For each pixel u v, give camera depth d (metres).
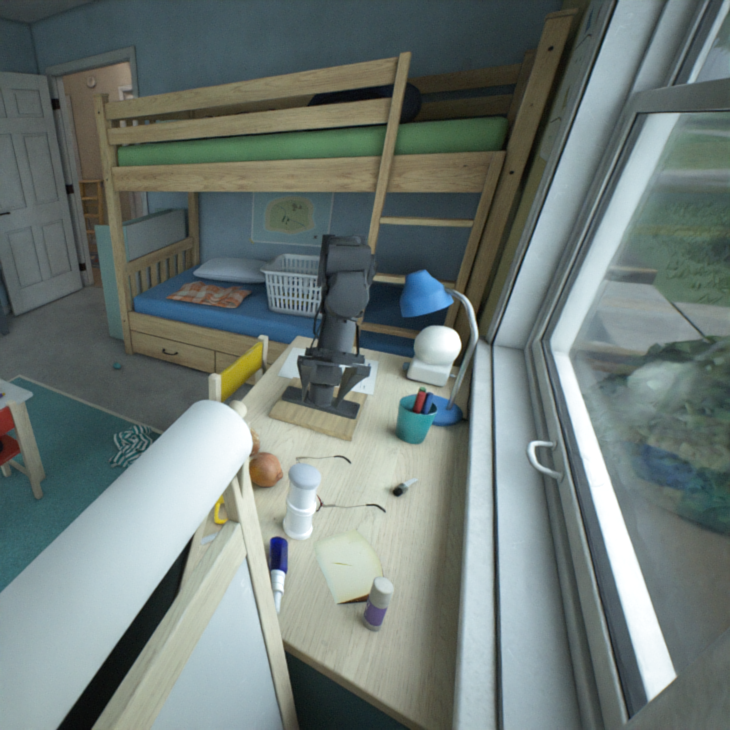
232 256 3.385
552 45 1.260
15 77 3.386
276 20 2.516
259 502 0.854
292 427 1.063
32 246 3.903
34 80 3.527
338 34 2.371
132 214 5.915
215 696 0.433
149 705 0.335
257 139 1.934
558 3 1.866
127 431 2.075
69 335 3.461
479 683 0.497
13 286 3.832
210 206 3.308
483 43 2.054
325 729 0.676
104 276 3.113
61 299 4.308
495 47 2.036
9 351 3.264
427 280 0.959
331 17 2.357
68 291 4.399
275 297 2.371
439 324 2.136
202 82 2.930
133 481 0.322
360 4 2.260
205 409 0.401
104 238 2.944
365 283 0.671
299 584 0.694
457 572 0.693
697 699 0.210
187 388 2.593
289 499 0.748
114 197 2.528
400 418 0.971
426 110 2.244
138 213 5.886
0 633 0.226
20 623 0.231
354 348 1.418
